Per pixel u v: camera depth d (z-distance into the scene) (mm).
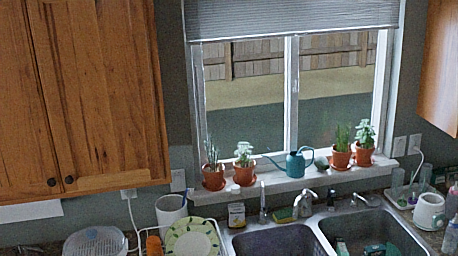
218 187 1985
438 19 1818
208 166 2020
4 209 1708
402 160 2186
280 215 1997
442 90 1864
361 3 1835
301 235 2004
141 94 1427
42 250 1777
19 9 1242
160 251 1750
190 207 2024
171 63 1740
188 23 1706
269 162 2111
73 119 1418
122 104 1434
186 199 2003
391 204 2083
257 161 2094
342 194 2182
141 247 1885
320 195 2158
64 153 1450
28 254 1773
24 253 1759
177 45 1717
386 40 1982
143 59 1383
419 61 1979
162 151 1546
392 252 1946
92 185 1518
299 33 1816
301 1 1778
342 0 1805
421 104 2032
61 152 1446
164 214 1838
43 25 1276
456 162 2278
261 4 1747
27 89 1340
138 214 1981
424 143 2175
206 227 1653
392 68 2029
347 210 2056
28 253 1862
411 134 2134
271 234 1981
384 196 2150
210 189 1962
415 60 1972
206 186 2007
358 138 2102
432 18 1857
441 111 1890
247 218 2041
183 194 1989
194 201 2003
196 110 1929
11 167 1436
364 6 1840
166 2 1642
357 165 2119
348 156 2054
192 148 1907
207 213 2057
